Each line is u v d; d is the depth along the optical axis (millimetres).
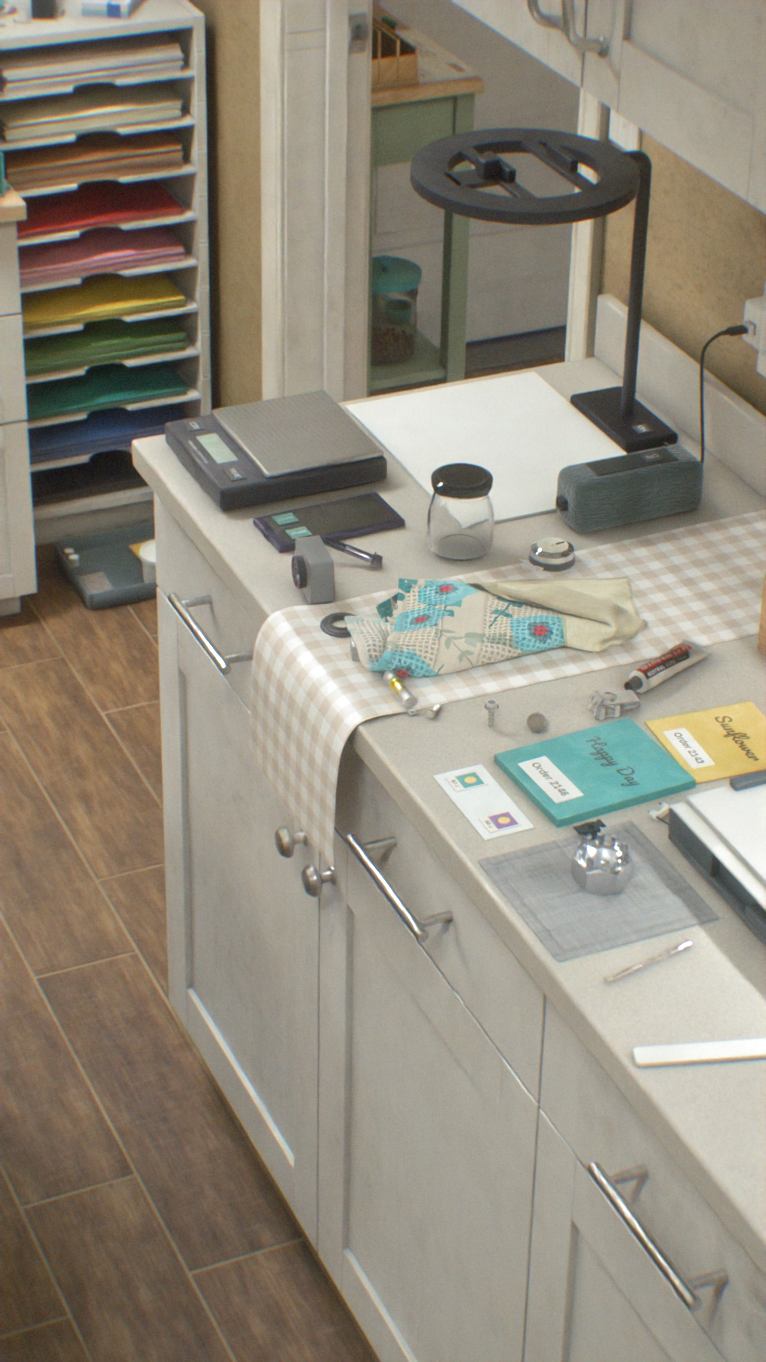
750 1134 2025
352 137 4199
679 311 3091
